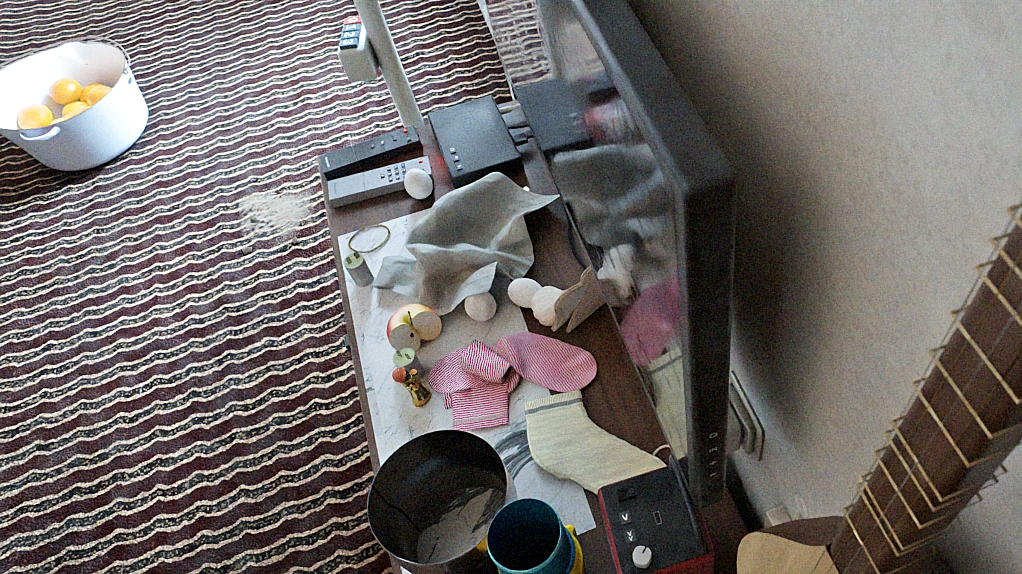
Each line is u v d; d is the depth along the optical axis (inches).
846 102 16.52
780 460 31.57
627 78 16.69
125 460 62.37
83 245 76.86
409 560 34.36
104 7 103.42
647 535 31.15
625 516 31.55
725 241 16.29
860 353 20.23
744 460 38.14
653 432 40.96
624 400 42.13
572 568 31.95
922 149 14.39
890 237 16.64
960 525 18.03
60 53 85.22
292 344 69.09
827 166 18.40
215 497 60.43
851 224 18.21
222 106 89.24
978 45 11.97
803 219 20.86
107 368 67.84
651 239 19.20
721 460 25.35
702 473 25.54
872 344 19.33
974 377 8.47
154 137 86.47
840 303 20.37
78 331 70.37
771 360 28.07
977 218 13.49
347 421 64.40
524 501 31.06
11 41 98.82
